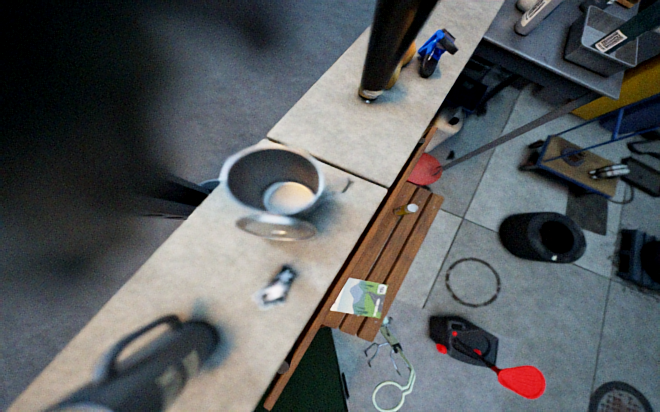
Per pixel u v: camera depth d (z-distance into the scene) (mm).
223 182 126
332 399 530
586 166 1348
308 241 217
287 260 209
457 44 333
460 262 1217
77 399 94
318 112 259
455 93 1114
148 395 107
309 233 183
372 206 238
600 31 503
